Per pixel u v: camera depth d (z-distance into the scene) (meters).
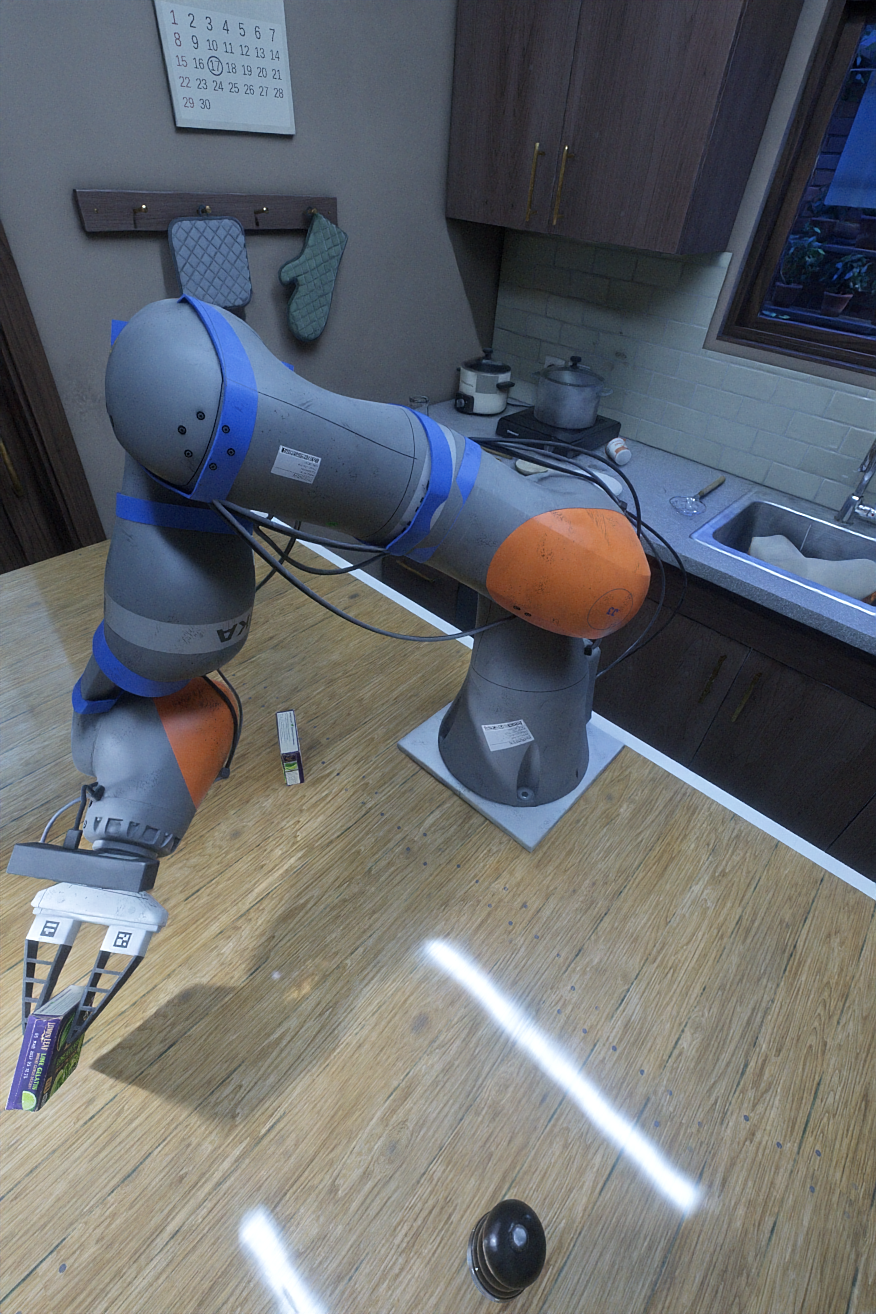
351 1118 0.578
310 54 1.383
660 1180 0.559
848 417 1.637
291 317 1.597
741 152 1.476
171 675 0.563
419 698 1.031
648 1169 0.565
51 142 1.133
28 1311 0.470
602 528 0.611
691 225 1.467
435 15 1.553
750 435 1.825
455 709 0.909
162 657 0.546
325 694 1.021
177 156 1.289
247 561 0.572
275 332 1.645
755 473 1.861
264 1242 0.509
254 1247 0.506
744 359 1.749
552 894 0.771
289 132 1.416
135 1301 0.478
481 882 0.777
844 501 1.730
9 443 1.365
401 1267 0.503
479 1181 0.549
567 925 0.741
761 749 1.616
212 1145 0.555
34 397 1.296
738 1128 0.595
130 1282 0.486
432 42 1.581
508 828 0.827
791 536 1.757
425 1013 0.654
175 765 0.631
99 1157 0.543
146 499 0.523
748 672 1.545
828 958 0.733
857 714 1.401
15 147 1.100
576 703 0.804
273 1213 0.523
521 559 0.589
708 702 1.668
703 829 0.865
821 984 0.708
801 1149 0.585
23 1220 0.509
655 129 1.395
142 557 0.514
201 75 1.243
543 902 0.762
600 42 1.395
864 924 0.771
